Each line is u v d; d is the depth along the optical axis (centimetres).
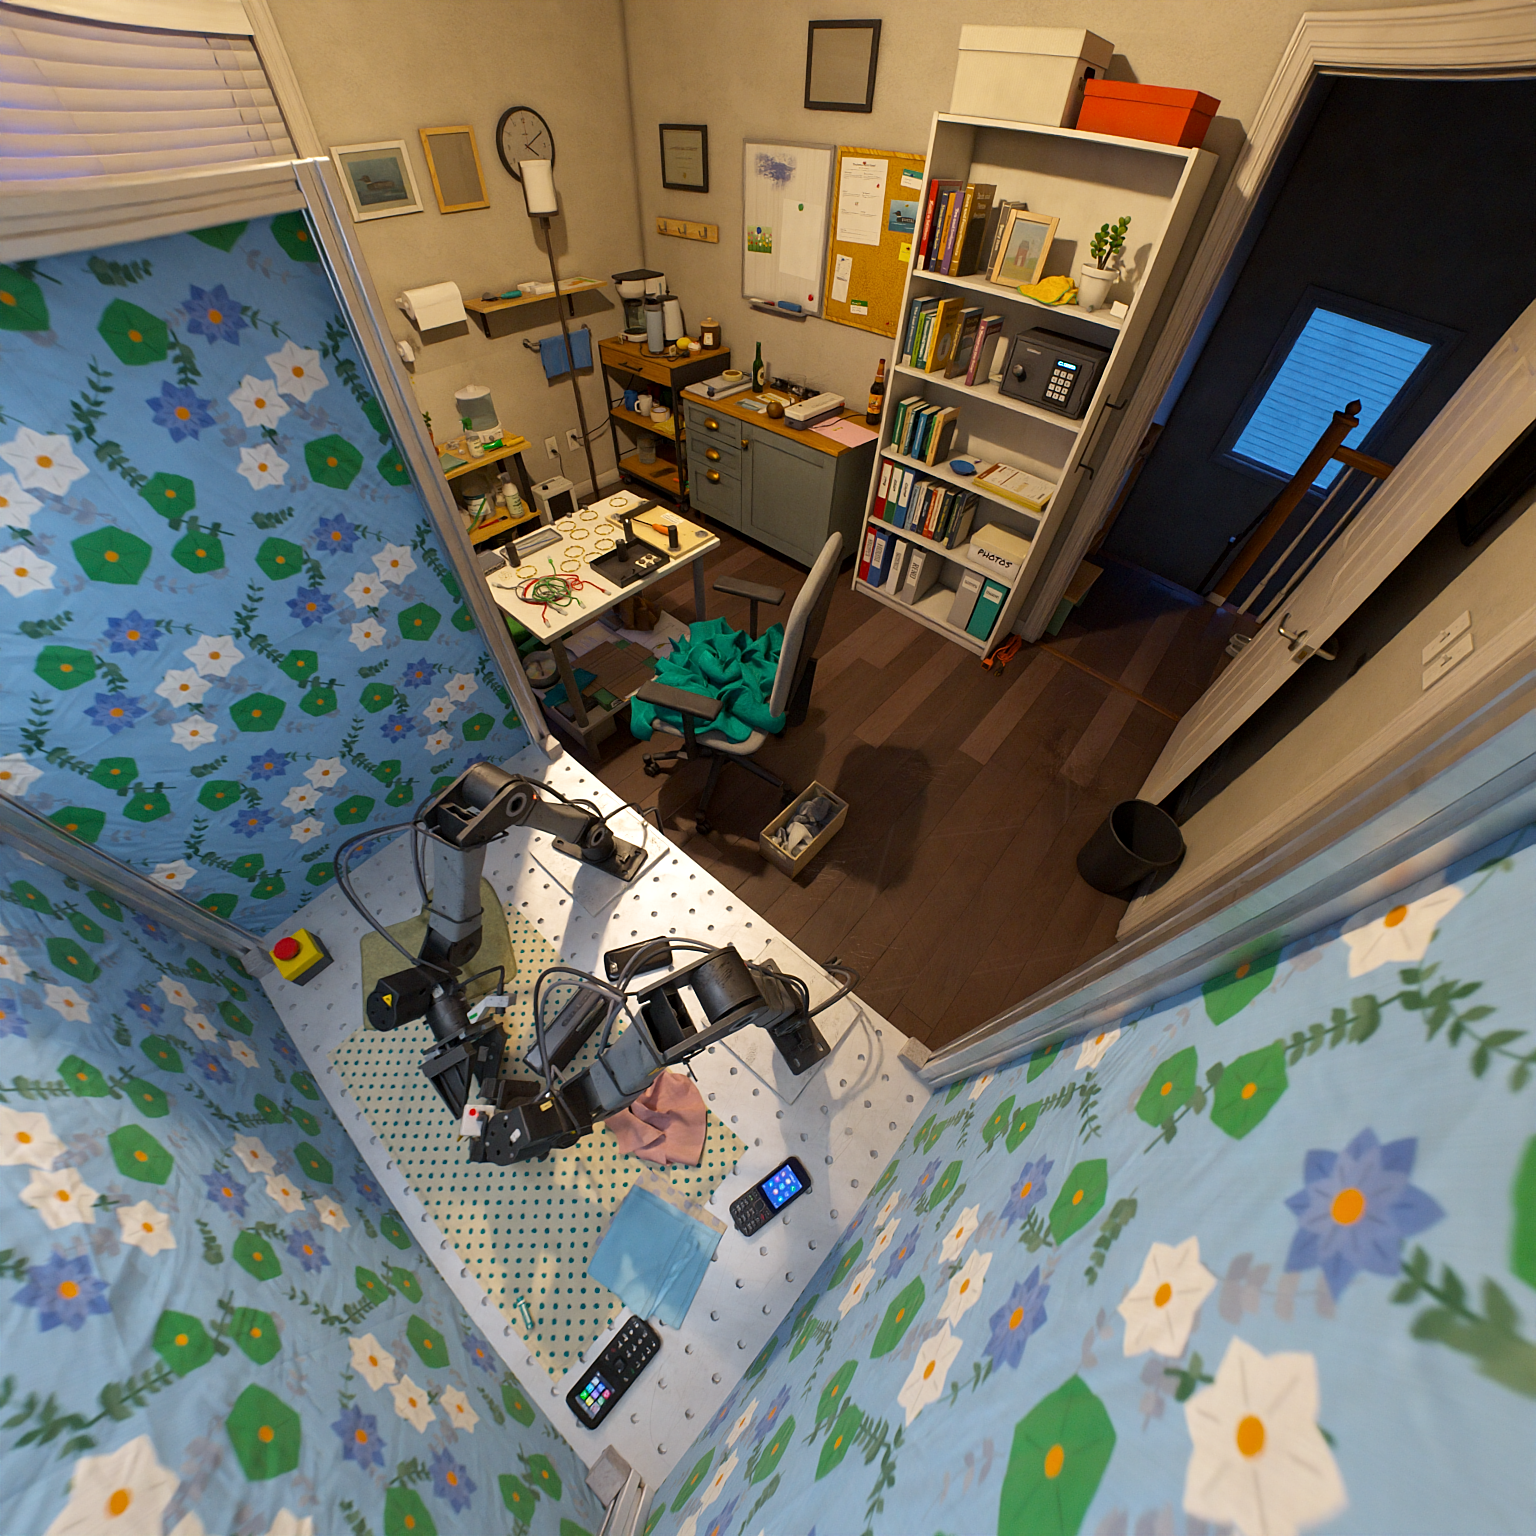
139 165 141.2
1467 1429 10.3
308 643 78.7
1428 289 294.8
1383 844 22.8
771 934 103.6
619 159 243.3
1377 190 284.8
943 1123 70.6
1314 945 27.2
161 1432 29.4
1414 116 259.8
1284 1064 23.8
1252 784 156.2
